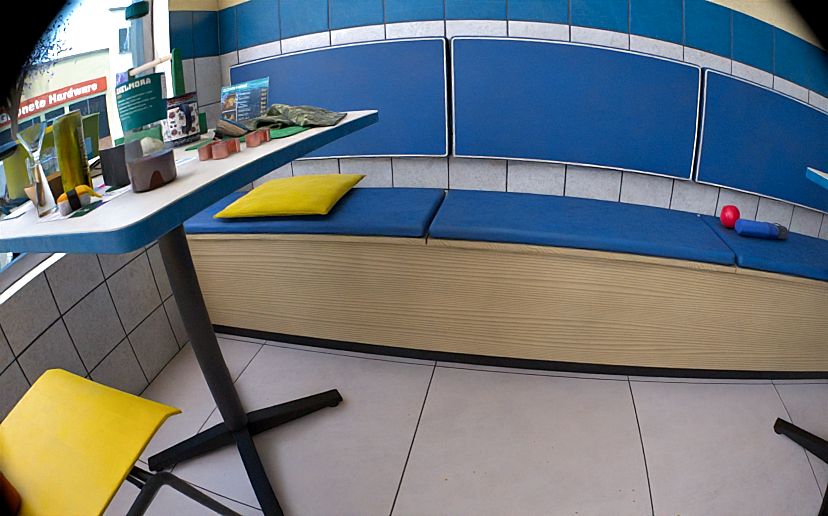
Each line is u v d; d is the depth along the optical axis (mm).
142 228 301
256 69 1275
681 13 939
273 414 1032
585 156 1244
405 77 1224
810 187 1039
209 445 946
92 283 924
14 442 385
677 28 974
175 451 909
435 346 1239
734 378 1115
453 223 1044
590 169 1315
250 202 1165
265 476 872
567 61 1096
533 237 997
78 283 868
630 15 1000
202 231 1180
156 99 350
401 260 1115
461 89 1215
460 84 1207
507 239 1014
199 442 933
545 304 1097
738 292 947
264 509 802
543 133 1237
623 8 993
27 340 682
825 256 906
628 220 1069
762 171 1086
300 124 659
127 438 444
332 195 1171
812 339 944
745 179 1123
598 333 1109
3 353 596
